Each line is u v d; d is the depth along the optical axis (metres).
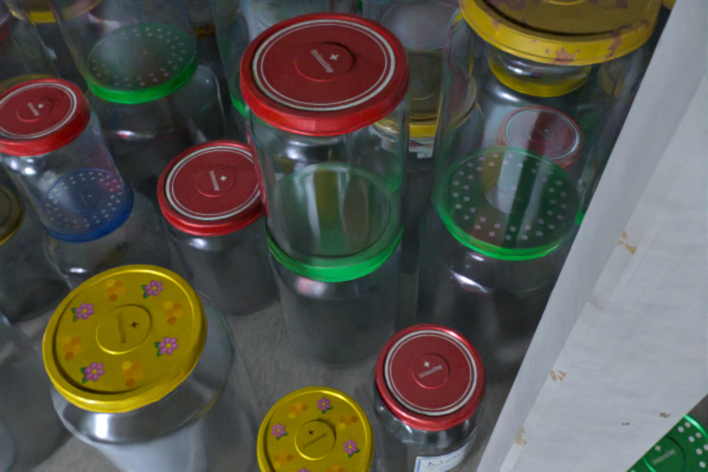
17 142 0.372
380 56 0.317
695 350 0.162
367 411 0.478
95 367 0.326
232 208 0.443
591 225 0.161
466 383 0.373
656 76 0.124
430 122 0.425
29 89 0.401
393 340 0.390
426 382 0.373
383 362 0.382
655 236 0.130
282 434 0.357
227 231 0.440
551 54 0.255
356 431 0.357
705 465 0.342
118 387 0.319
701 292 0.142
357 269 0.393
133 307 0.346
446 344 0.388
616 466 0.236
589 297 0.156
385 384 0.374
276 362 0.503
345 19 0.336
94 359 0.328
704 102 0.104
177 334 0.336
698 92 0.104
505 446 0.258
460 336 0.390
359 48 0.322
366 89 0.303
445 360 0.382
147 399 0.321
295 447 0.353
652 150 0.122
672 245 0.131
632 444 0.217
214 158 0.472
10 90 0.399
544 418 0.211
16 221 0.474
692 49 0.107
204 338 0.342
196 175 0.462
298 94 0.302
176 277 0.356
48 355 0.329
